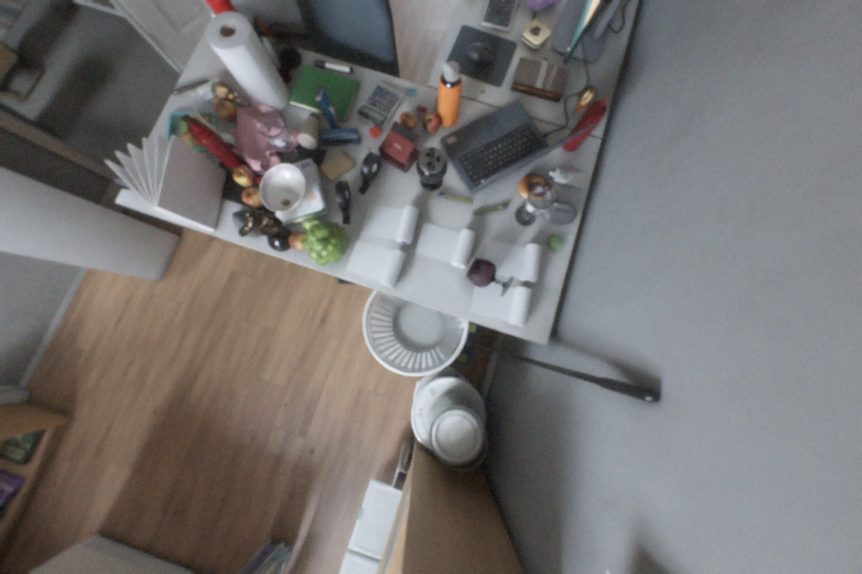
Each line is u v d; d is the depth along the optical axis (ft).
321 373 5.240
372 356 5.291
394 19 6.353
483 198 3.197
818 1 1.392
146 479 4.958
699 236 1.632
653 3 3.336
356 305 5.426
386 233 3.127
